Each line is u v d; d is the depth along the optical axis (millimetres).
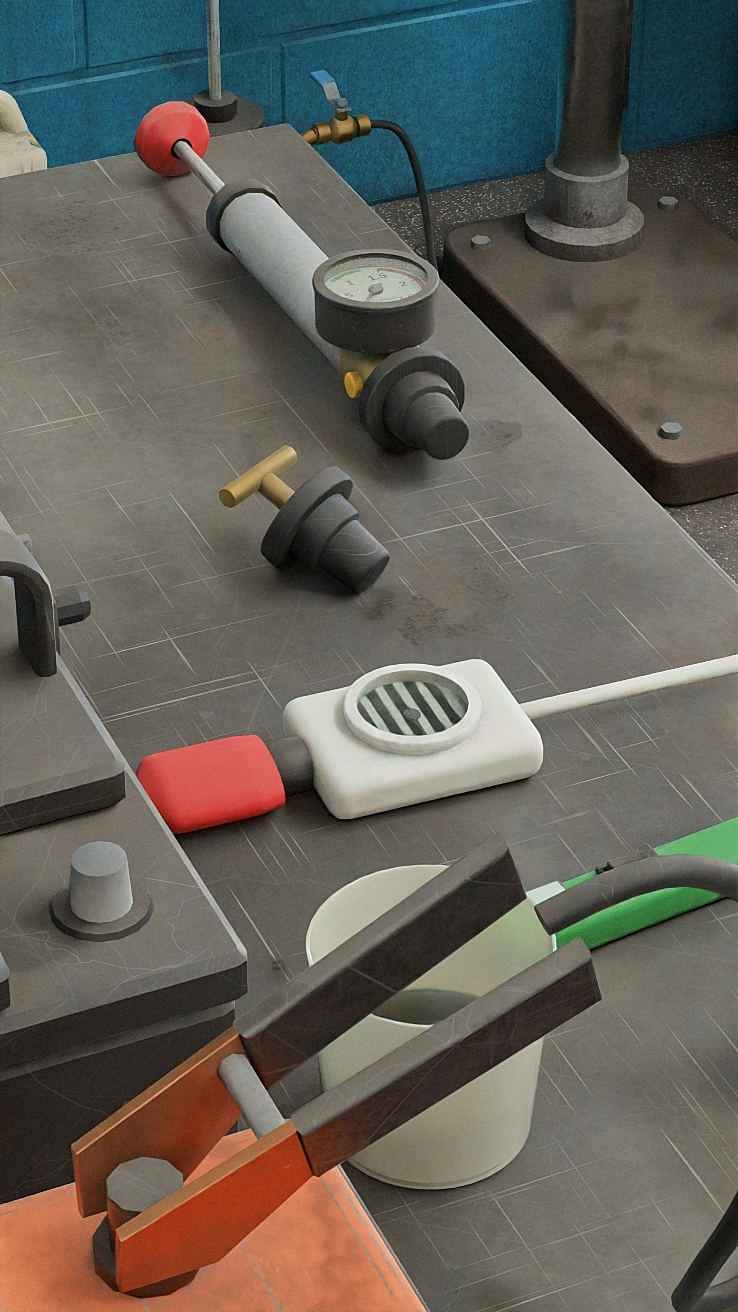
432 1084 709
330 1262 732
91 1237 739
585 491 1403
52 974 872
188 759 1203
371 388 1405
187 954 879
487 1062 712
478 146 3609
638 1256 1021
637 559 1358
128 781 944
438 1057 704
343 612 1324
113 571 1350
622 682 1258
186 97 3417
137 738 1251
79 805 925
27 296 1550
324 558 1329
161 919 891
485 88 3571
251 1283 727
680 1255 1021
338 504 1329
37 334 1519
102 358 1500
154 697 1274
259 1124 712
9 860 913
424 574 1348
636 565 1354
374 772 1199
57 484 1407
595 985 711
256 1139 766
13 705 948
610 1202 1041
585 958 704
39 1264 732
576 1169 1053
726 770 1235
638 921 1147
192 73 3404
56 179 1655
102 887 881
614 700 1273
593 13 3236
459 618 1321
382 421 1416
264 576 1347
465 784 1214
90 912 885
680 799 1219
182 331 1522
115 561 1356
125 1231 703
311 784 1214
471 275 3354
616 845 1196
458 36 3518
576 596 1335
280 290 1502
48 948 881
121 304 1544
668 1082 1088
